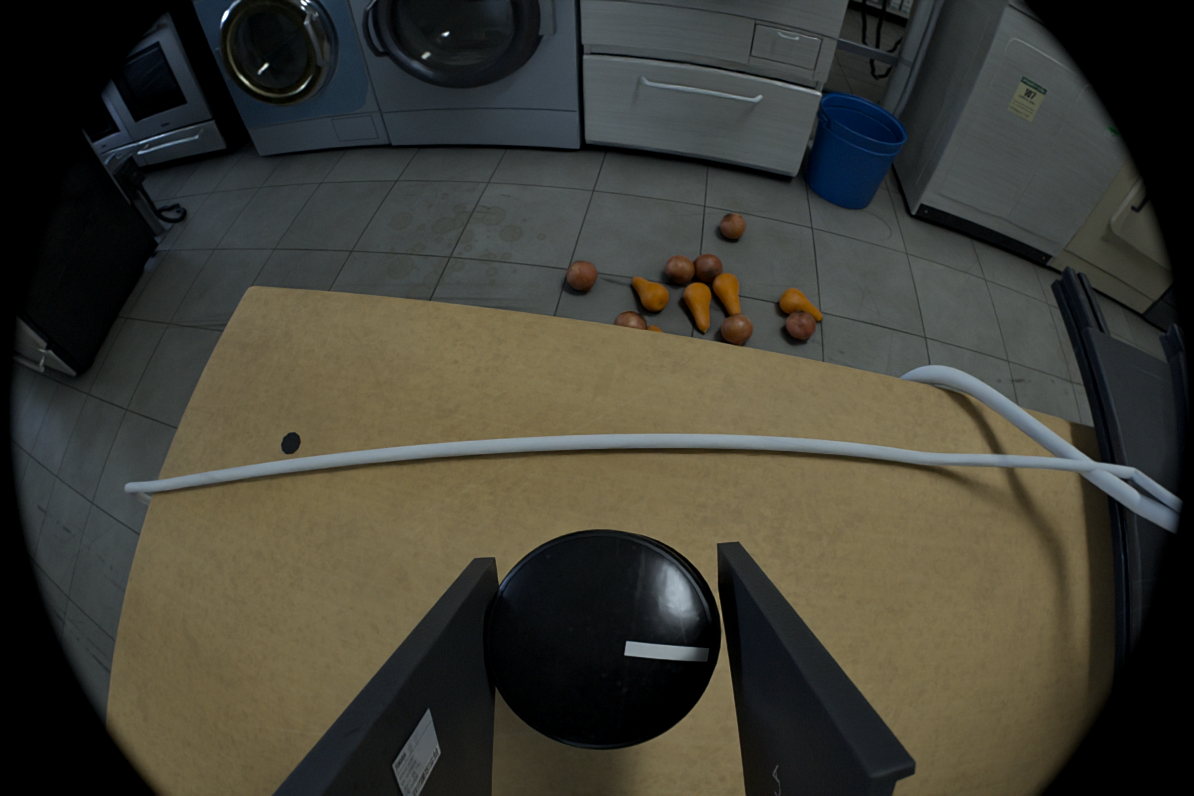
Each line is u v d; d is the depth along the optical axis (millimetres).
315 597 141
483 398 173
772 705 59
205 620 133
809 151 1598
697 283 1210
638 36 1142
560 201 1440
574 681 78
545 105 1387
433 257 1346
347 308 192
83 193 978
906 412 170
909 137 1407
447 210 1435
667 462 162
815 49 1046
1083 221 1127
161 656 124
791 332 1183
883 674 129
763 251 1352
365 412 171
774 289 1289
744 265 1326
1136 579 108
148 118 1450
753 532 152
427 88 1357
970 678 124
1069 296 189
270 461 162
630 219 1402
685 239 1367
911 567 144
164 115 1451
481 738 75
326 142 1594
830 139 1283
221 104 1522
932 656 129
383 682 51
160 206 1620
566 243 1359
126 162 1154
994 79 886
